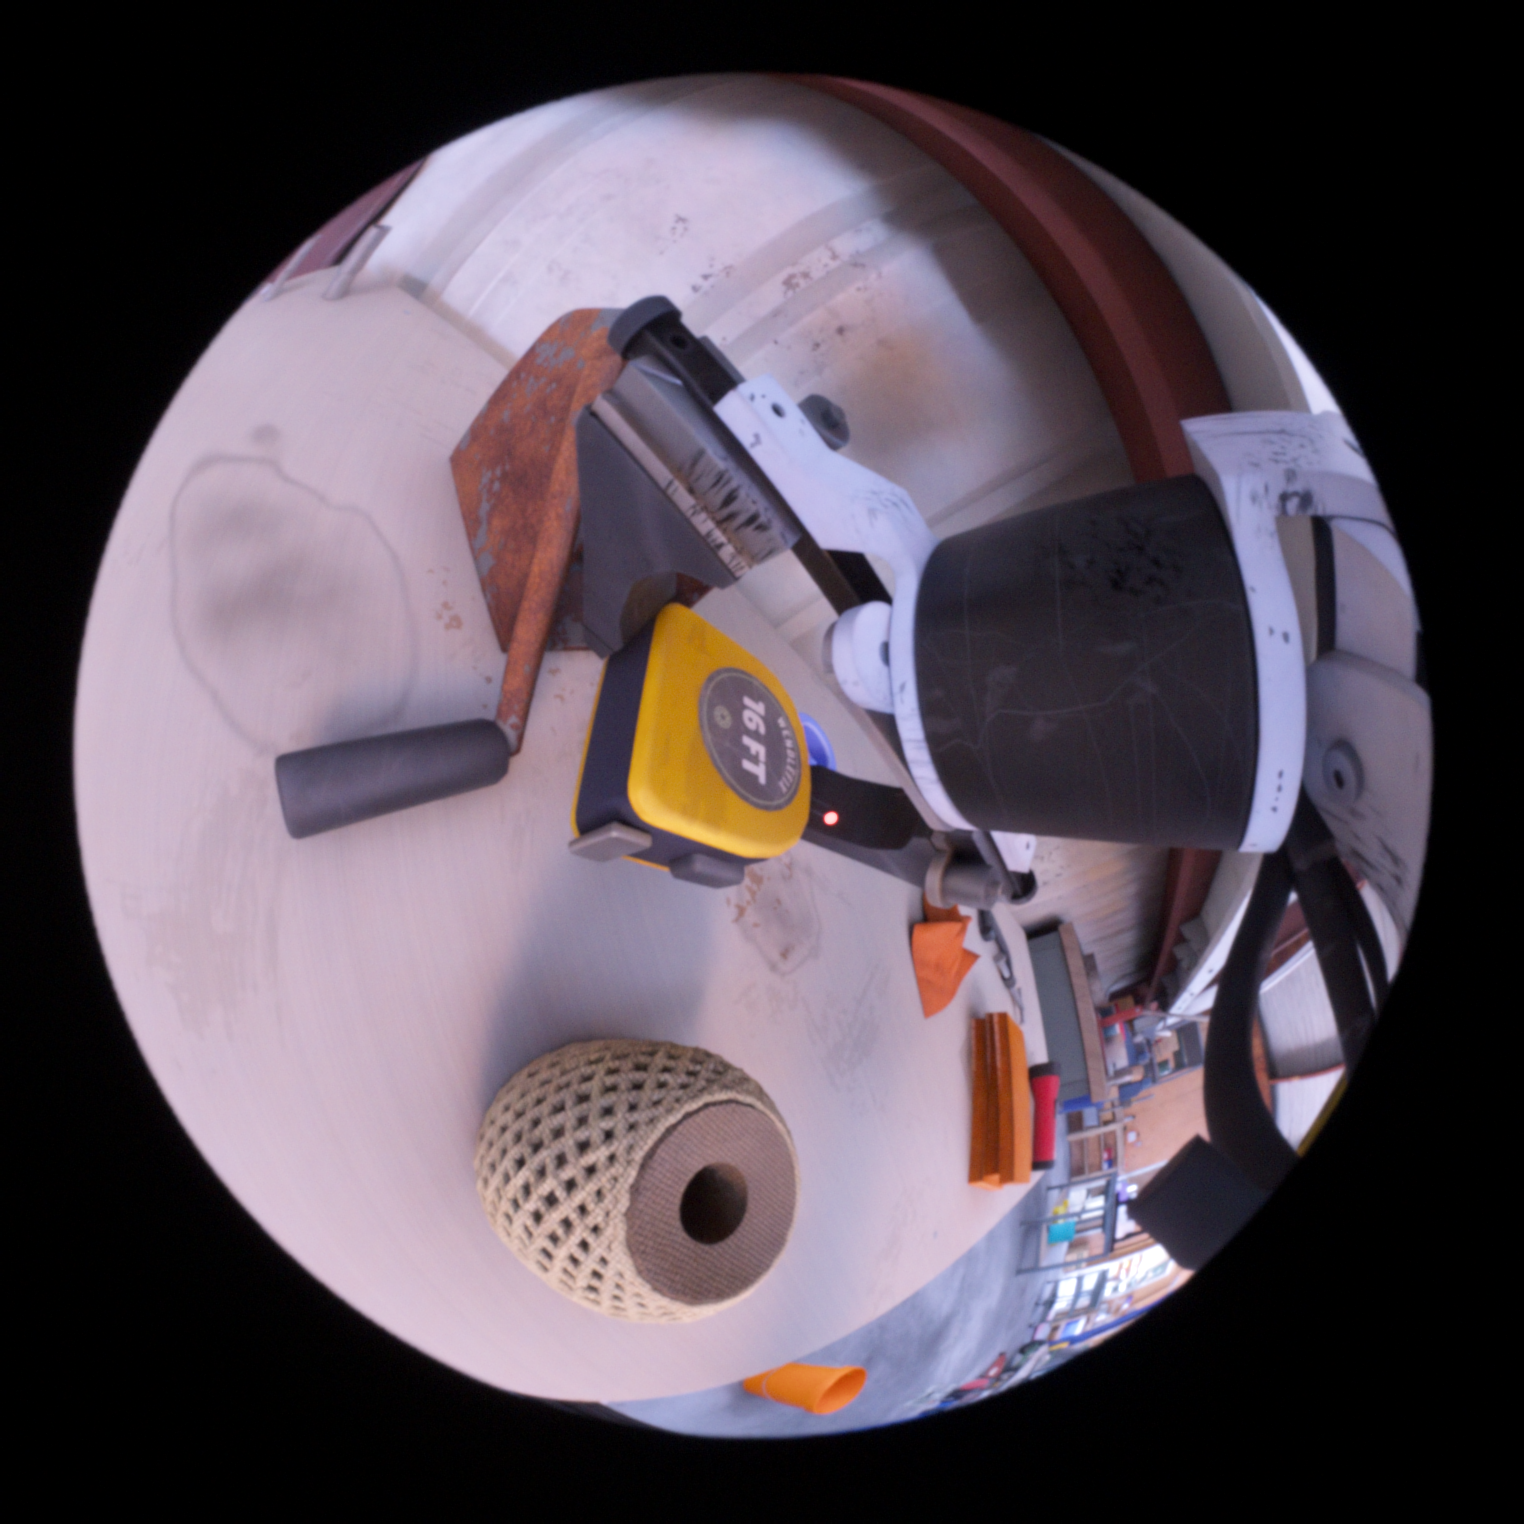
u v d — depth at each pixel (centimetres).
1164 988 113.9
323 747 9.2
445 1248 5.8
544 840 16.5
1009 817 6.2
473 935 12.6
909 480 37.6
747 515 6.7
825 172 15.7
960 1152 30.2
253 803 8.1
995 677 5.2
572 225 19.8
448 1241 6.0
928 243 20.4
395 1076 8.4
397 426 16.3
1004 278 21.3
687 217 20.4
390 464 15.6
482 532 17.8
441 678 15.3
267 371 8.0
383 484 15.1
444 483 18.3
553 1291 6.9
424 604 15.6
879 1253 17.3
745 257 23.5
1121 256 7.6
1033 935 117.3
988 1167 29.5
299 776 8.0
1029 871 12.9
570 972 14.8
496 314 25.8
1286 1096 168.1
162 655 5.4
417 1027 9.8
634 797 10.3
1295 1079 148.4
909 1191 22.5
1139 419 23.7
